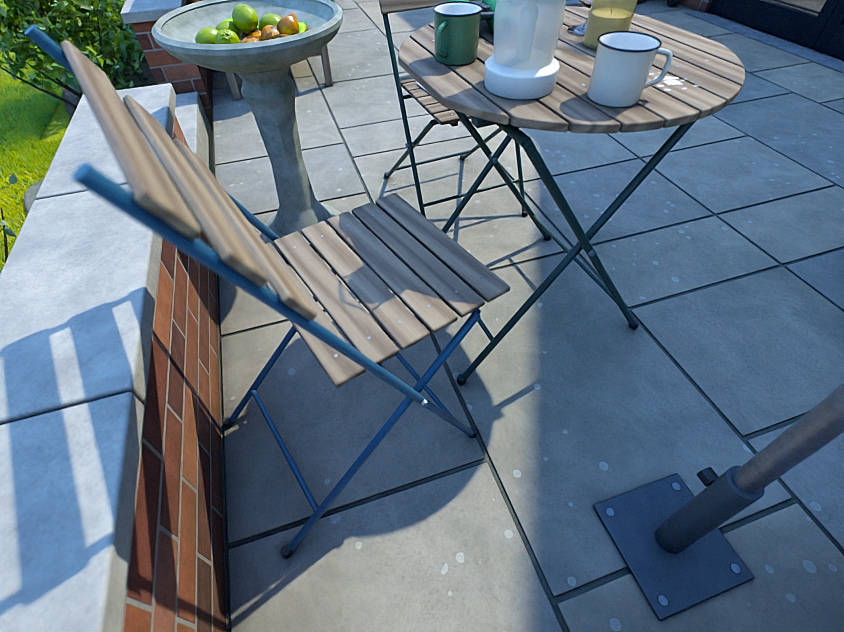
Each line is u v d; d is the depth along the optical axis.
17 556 0.502
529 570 0.891
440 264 0.823
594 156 1.981
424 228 0.898
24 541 0.512
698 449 1.055
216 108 2.408
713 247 1.547
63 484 0.557
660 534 0.903
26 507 0.538
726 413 1.116
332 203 1.777
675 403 1.139
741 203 1.719
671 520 0.866
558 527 0.945
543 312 1.359
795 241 1.559
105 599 0.475
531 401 1.151
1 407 0.634
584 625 0.829
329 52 2.970
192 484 0.848
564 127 0.659
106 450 0.586
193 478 0.860
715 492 0.728
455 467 1.038
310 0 1.252
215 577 0.844
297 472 0.949
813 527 0.934
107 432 0.604
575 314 1.351
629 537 0.921
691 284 1.427
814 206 1.696
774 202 1.719
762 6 3.018
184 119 2.117
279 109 1.249
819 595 0.853
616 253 1.537
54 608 0.467
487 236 1.613
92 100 0.431
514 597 0.860
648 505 0.963
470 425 1.111
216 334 1.305
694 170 1.886
